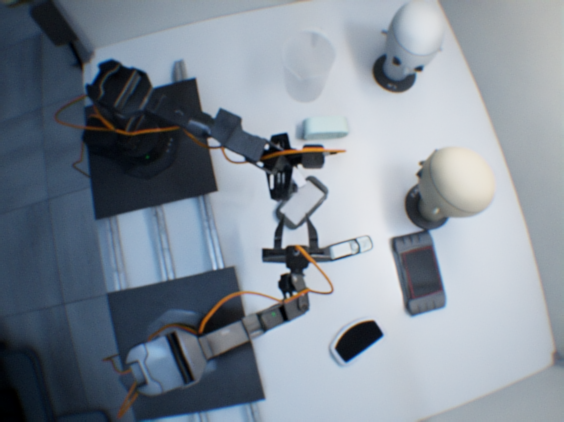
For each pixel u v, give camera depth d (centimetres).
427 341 111.8
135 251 116.5
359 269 116.3
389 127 126.1
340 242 115.7
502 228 119.4
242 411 106.9
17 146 218.2
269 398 107.9
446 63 132.0
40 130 220.5
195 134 79.0
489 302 114.3
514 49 104.4
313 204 118.6
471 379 109.1
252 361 106.8
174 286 110.9
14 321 195.6
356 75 130.0
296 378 109.3
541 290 115.0
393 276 115.9
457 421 96.7
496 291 115.0
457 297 114.6
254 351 110.8
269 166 82.9
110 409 187.1
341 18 135.1
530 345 111.2
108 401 188.1
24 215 209.0
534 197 112.5
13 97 225.5
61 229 207.7
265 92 128.1
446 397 108.0
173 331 68.2
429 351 111.1
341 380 109.2
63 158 216.7
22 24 238.4
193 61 130.5
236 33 133.1
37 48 233.5
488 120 127.5
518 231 119.2
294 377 109.3
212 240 115.1
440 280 112.2
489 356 110.6
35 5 147.3
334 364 110.2
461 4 123.8
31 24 238.2
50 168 215.3
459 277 116.0
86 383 189.8
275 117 126.2
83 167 215.6
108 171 118.0
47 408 182.8
